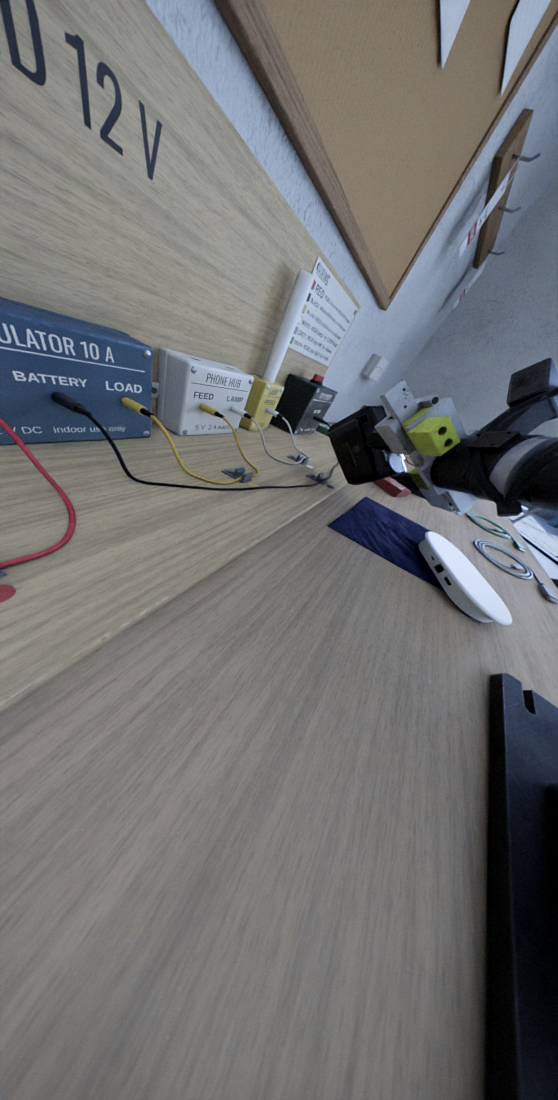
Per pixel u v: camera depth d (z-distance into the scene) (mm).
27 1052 55
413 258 520
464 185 484
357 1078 64
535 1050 71
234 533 205
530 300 906
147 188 175
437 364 1120
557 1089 67
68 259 173
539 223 812
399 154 325
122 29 130
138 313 225
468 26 272
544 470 141
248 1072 61
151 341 250
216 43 173
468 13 263
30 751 88
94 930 68
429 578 273
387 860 97
